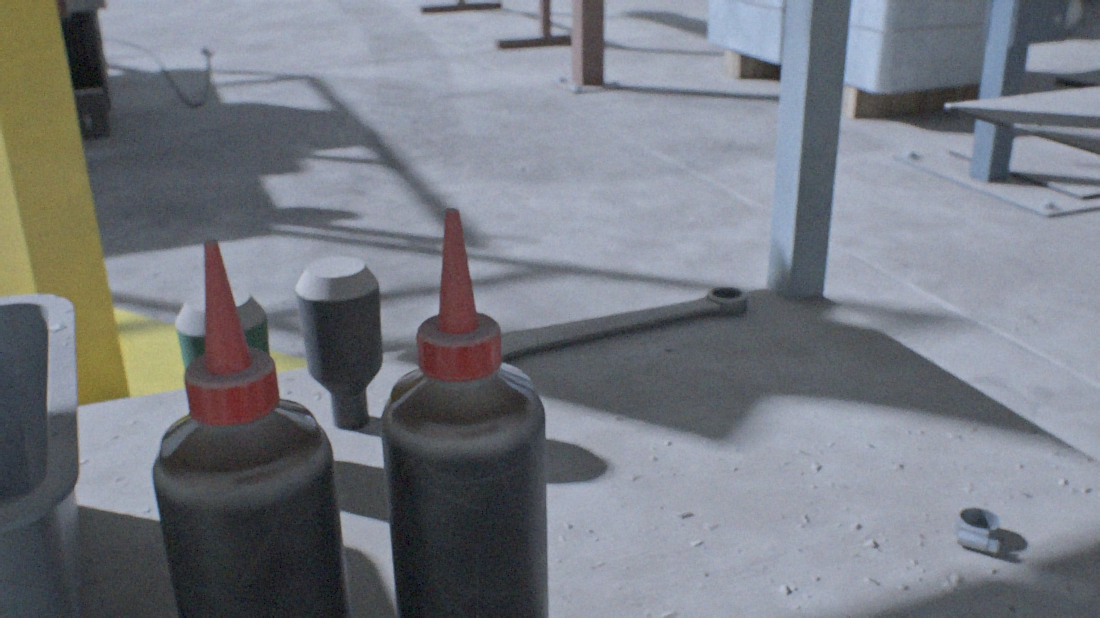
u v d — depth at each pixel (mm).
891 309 1661
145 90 3378
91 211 1273
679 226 2047
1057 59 3609
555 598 646
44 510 481
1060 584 648
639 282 1785
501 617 540
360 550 694
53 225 1230
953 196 2196
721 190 2260
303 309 791
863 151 2534
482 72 3540
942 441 808
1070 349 1517
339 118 2952
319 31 4463
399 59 3800
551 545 696
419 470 505
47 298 713
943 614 625
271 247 1979
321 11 5055
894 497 739
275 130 2836
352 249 1960
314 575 498
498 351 515
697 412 858
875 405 863
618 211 2140
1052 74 3369
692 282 1780
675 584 656
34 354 718
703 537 701
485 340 504
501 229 2050
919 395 877
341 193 2290
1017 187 2220
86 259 1279
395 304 1716
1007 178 2263
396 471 517
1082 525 704
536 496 532
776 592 647
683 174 2377
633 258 1890
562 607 638
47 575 510
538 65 3640
